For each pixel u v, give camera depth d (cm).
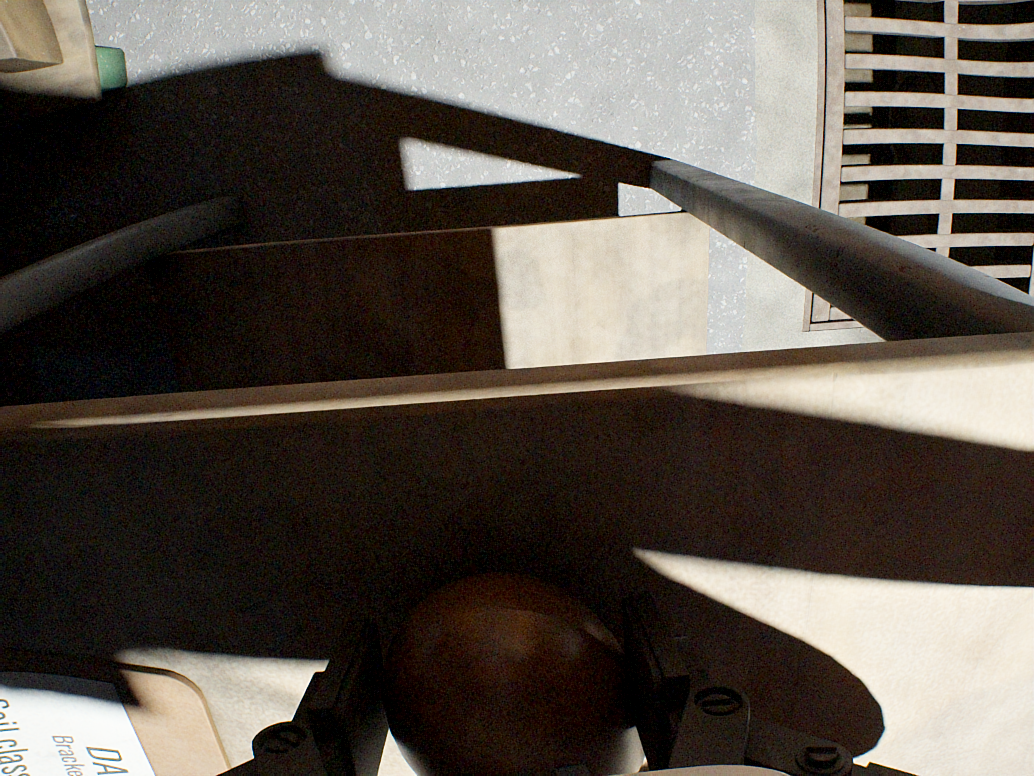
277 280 78.3
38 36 76.6
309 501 18.5
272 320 80.2
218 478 18.2
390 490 18.4
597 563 19.3
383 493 18.4
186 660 20.8
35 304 53.8
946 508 18.7
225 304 79.4
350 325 80.4
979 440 17.8
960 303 25.8
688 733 11.8
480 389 18.1
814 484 18.3
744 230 53.6
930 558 19.3
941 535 19.0
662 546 19.1
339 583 19.5
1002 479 18.3
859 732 22.2
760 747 12.0
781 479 18.3
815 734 22.2
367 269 77.8
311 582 19.5
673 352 81.9
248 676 21.0
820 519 18.8
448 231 76.3
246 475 18.2
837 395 17.3
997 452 18.0
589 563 19.3
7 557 19.4
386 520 18.7
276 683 21.1
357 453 17.9
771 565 19.4
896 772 10.8
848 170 97.8
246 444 17.8
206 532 18.9
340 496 18.4
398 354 81.9
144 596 19.8
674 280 78.4
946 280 28.2
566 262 77.5
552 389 17.7
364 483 18.3
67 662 20.7
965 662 21.1
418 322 80.3
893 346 18.8
